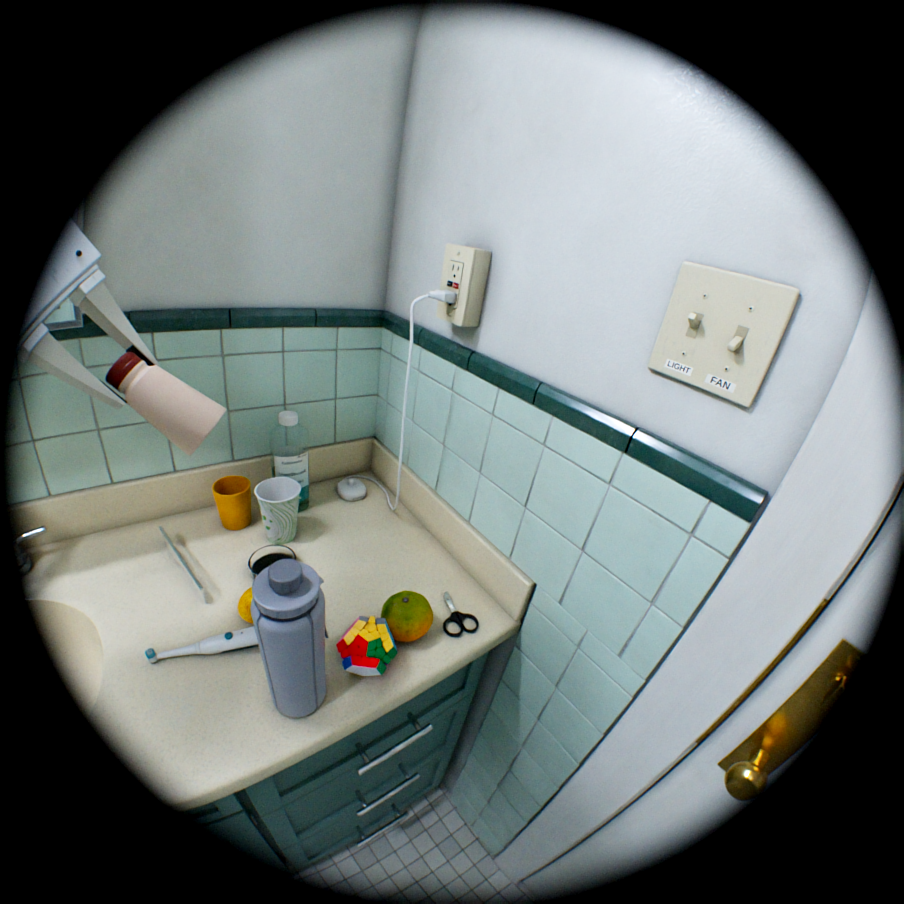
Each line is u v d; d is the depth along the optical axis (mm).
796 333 320
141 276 558
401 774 782
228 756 412
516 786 782
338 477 962
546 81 451
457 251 593
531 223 521
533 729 703
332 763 577
